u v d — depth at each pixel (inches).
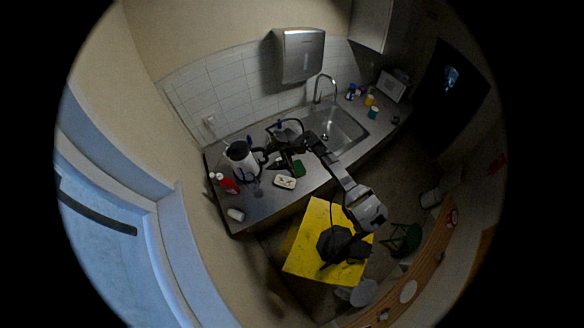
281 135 18.09
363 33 24.69
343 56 35.97
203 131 33.22
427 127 89.10
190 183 22.28
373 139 36.71
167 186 14.33
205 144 36.70
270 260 47.35
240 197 29.52
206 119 30.85
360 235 12.58
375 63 45.29
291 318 19.04
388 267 40.13
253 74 28.95
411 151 75.00
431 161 68.97
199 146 36.24
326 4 19.45
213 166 33.92
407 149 76.08
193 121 29.33
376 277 38.91
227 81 26.97
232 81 27.63
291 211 46.92
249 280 20.11
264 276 28.84
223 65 23.56
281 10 18.64
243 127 40.18
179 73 19.48
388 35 19.45
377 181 65.92
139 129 11.37
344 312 29.13
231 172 32.87
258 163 30.65
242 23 18.26
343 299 33.92
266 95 35.71
